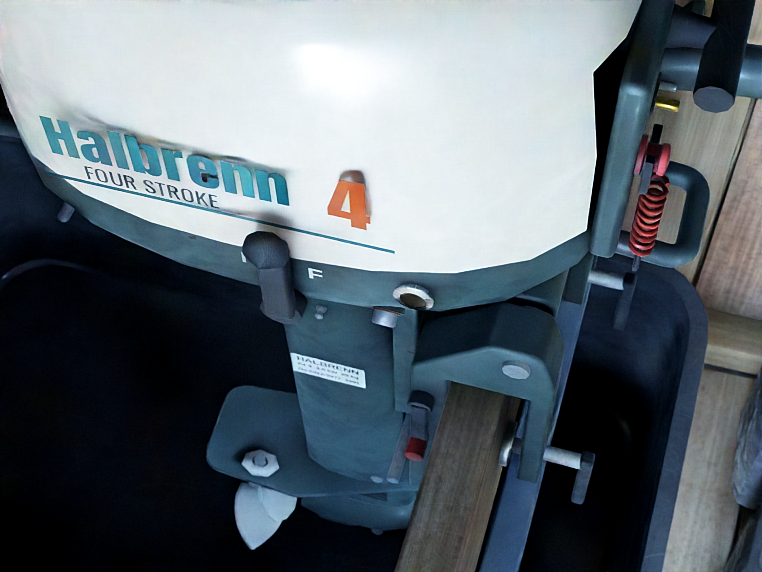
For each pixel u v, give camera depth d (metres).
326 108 0.709
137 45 0.716
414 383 0.987
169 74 0.719
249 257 0.777
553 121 0.726
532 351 0.913
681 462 1.311
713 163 1.499
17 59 0.775
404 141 0.720
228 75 0.710
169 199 0.805
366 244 0.781
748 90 0.930
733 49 0.745
